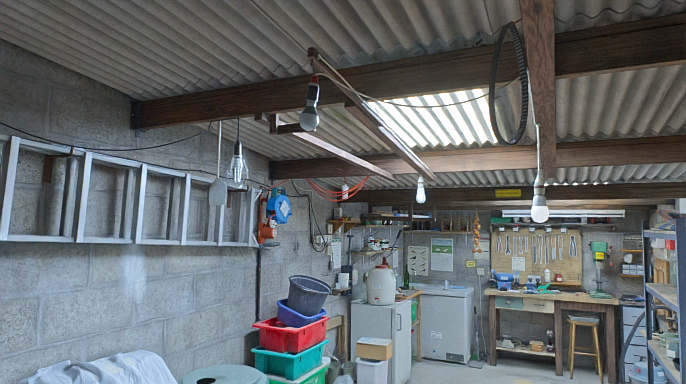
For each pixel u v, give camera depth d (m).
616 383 4.580
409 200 4.008
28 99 1.800
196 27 1.522
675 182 3.139
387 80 1.637
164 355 2.394
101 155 1.963
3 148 1.714
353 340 4.389
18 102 1.766
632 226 4.973
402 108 2.152
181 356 2.500
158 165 2.372
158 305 2.365
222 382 2.268
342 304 4.385
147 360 2.056
